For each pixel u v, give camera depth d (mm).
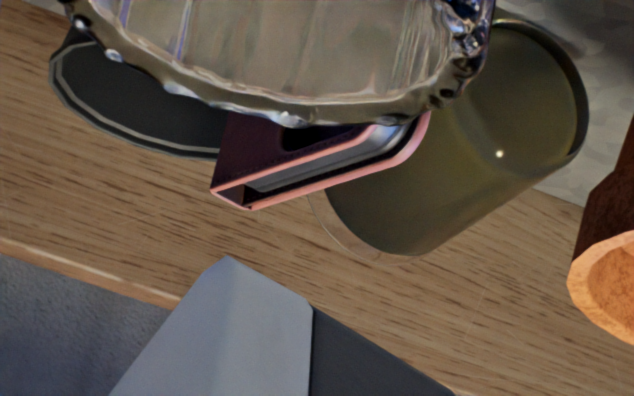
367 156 469
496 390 783
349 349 86
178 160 760
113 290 746
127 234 741
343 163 476
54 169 738
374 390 84
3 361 780
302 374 81
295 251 768
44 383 784
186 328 86
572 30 680
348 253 777
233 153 506
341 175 479
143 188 750
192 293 89
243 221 763
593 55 694
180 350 85
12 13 753
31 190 731
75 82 645
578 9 664
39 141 739
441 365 777
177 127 670
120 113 664
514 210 816
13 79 744
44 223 729
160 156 758
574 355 804
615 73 704
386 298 777
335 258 774
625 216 546
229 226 760
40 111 744
